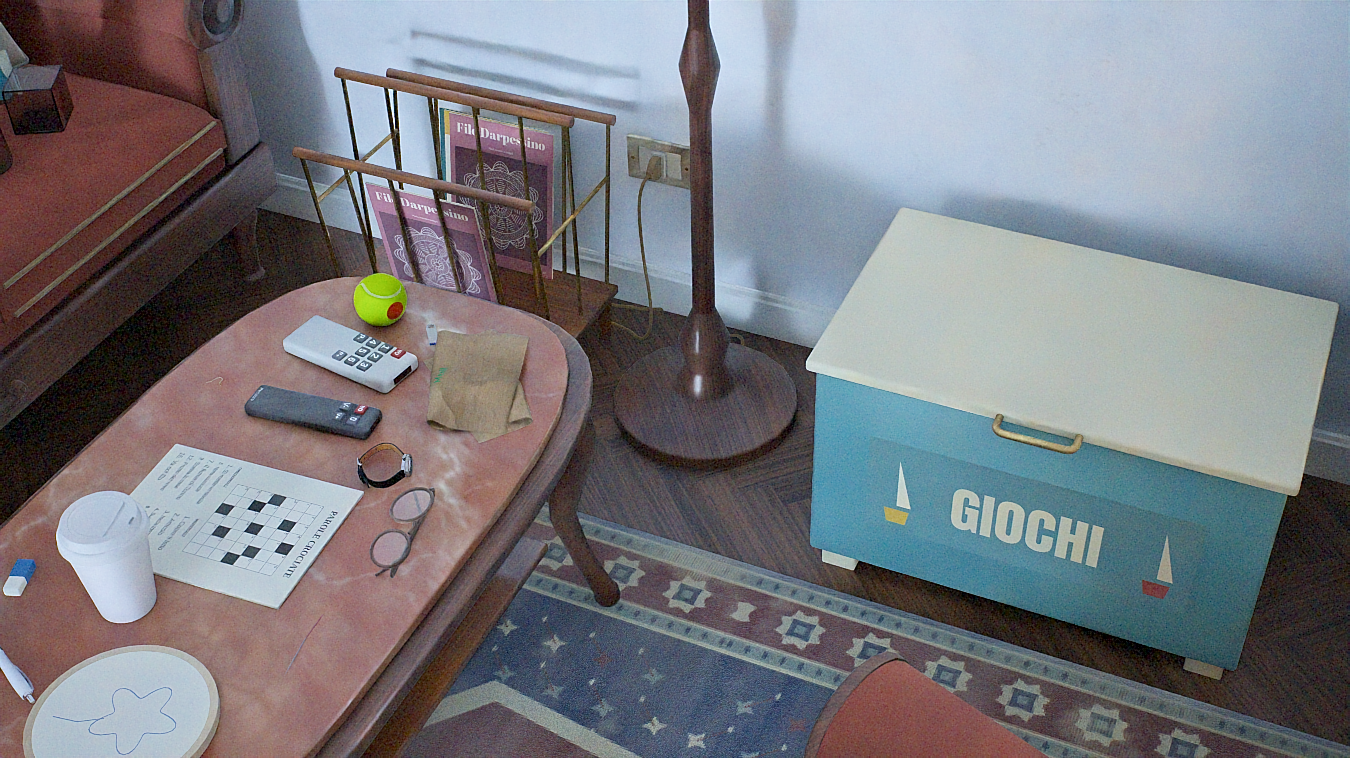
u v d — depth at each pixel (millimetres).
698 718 2122
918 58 2334
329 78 2850
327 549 1746
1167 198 2299
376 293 2008
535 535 2395
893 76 2369
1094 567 2108
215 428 1907
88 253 2413
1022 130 2332
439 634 1675
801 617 2256
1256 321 2128
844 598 2281
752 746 2085
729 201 2636
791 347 2737
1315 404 1996
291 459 1861
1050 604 2182
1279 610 2249
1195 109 2201
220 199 2694
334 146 2945
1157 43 2168
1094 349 2090
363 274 2753
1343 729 2087
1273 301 2161
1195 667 2159
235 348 2026
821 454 2196
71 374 2729
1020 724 2101
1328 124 2133
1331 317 2131
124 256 2524
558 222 2823
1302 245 2253
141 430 1907
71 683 1594
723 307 2764
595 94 2622
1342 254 2235
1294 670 2165
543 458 1878
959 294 2190
